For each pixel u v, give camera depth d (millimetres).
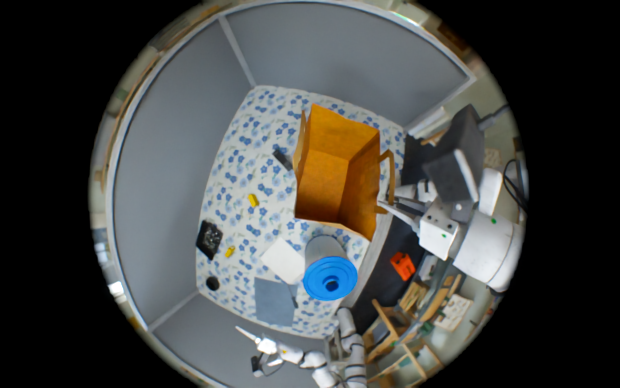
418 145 1496
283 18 229
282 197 746
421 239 127
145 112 178
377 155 269
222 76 469
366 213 293
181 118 378
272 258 714
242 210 745
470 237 56
